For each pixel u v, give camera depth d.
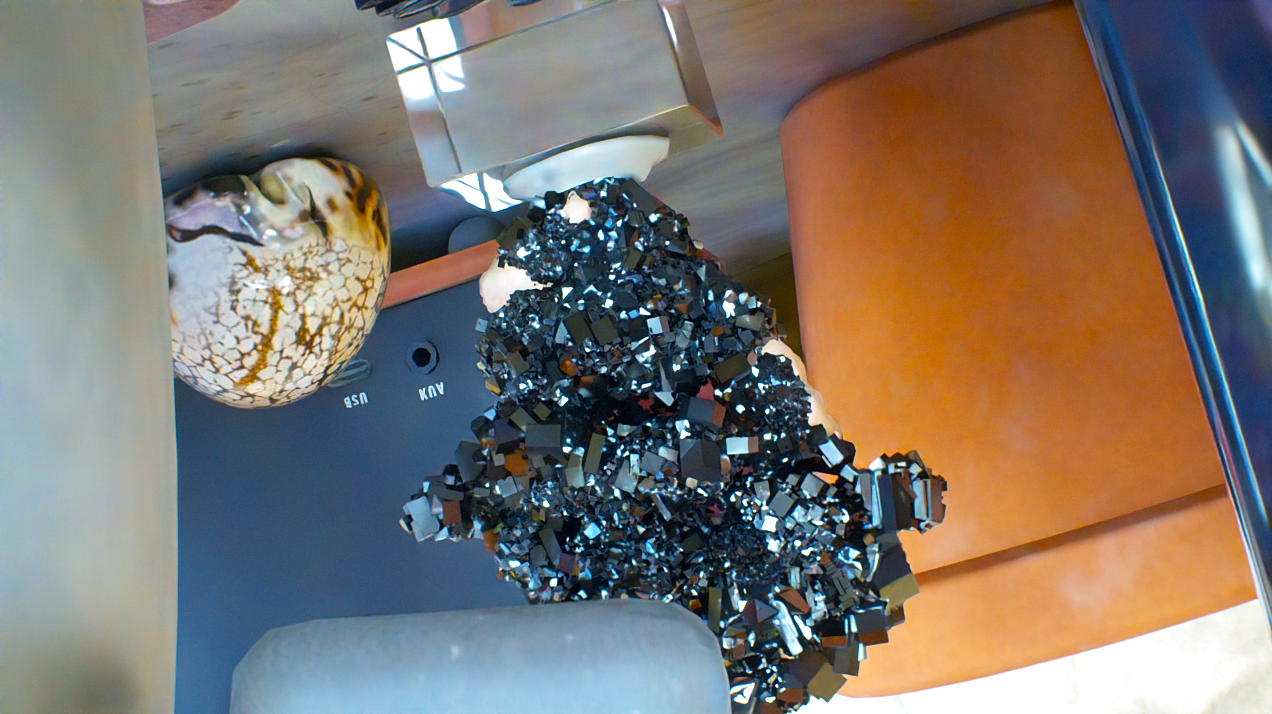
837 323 0.393
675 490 0.274
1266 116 0.156
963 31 0.380
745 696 0.276
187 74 0.269
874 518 0.275
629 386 0.279
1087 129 0.372
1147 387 0.360
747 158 0.455
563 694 0.082
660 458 0.270
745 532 0.276
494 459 0.279
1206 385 0.166
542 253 0.282
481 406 0.415
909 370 0.377
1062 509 0.360
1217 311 0.163
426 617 0.084
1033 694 0.709
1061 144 0.371
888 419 0.381
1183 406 0.359
